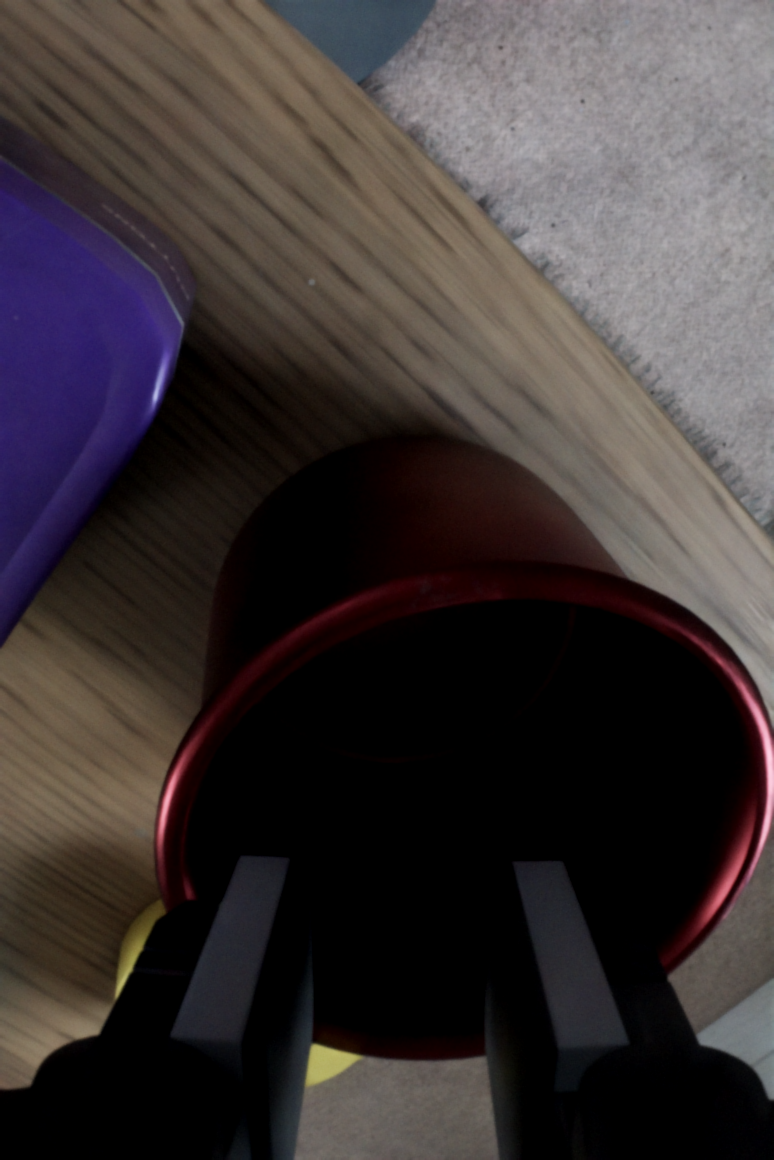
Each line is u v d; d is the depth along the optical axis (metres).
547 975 0.075
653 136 0.884
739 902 1.311
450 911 0.184
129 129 0.165
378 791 0.217
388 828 0.206
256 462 0.194
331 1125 1.408
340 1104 1.386
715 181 0.909
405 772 0.223
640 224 0.919
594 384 0.196
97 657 0.206
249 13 0.159
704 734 0.154
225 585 0.178
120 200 0.166
